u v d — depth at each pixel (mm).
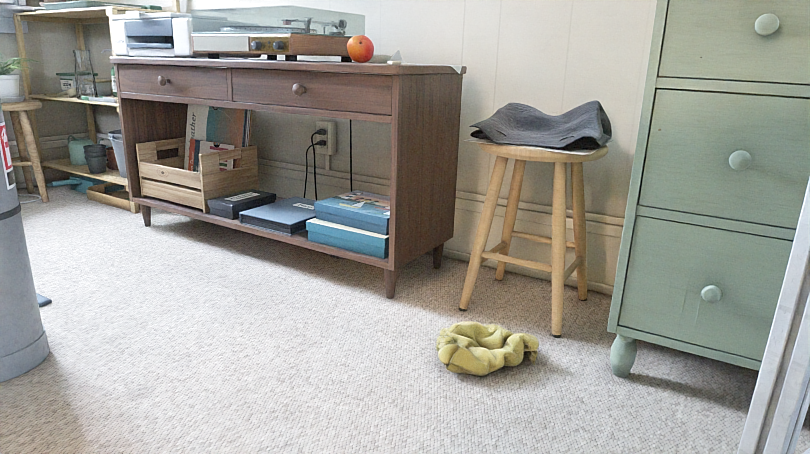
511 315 1415
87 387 1053
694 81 921
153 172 1920
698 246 981
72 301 1413
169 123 2069
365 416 999
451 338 1155
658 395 1084
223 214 1774
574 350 1250
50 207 2254
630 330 1084
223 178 1859
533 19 1498
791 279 510
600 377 1143
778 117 869
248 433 942
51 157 2643
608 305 1489
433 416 1004
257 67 1489
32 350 1100
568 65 1478
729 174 927
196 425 957
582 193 1401
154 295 1466
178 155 2130
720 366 1194
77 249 1786
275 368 1143
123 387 1058
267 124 2129
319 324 1338
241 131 1933
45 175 2634
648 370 1173
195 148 2052
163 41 1917
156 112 2013
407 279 1627
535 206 1615
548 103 1532
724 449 930
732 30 874
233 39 1519
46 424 941
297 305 1436
